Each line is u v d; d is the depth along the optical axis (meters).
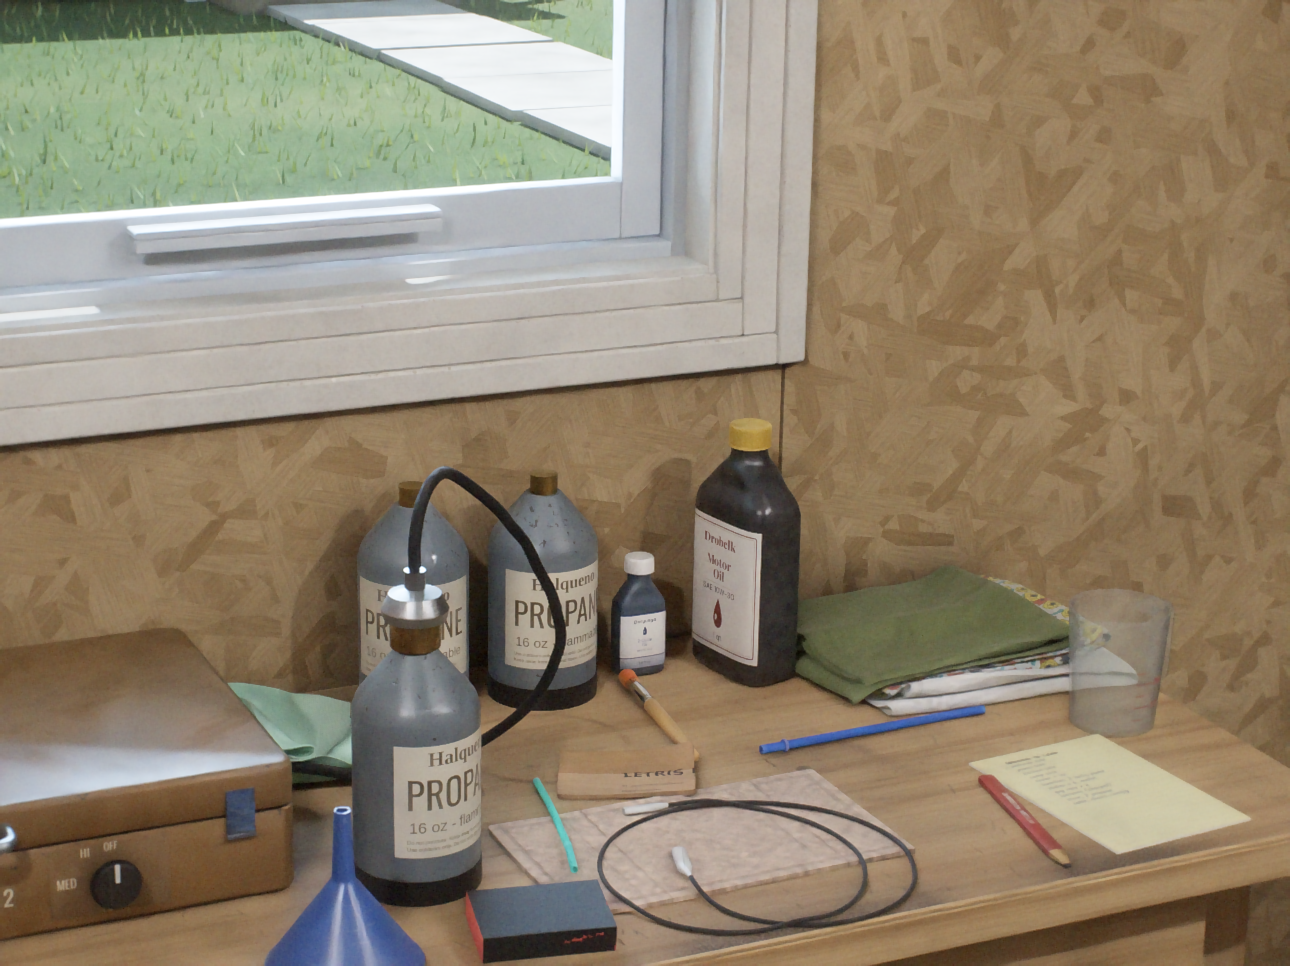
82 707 2.111
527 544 2.144
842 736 2.344
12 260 2.280
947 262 2.602
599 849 2.121
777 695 2.449
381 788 2.006
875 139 2.529
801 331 2.533
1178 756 2.331
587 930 1.953
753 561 2.426
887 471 2.641
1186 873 2.143
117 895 1.962
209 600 2.372
